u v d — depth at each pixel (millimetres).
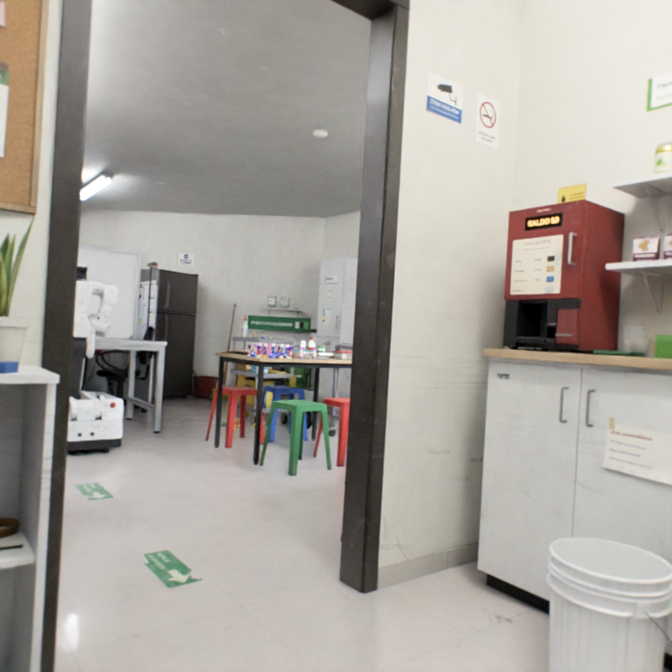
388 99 2035
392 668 1579
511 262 2122
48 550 1400
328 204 6946
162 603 1876
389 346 2060
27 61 1339
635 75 2086
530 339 2038
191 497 3083
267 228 7844
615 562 1662
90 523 2591
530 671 1603
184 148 5114
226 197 6886
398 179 2059
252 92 3844
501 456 2077
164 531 2543
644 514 1672
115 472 3517
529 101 2442
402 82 2055
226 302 7899
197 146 5038
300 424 3749
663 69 2008
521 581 1987
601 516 1773
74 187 1408
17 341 1211
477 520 2417
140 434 4808
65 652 1566
